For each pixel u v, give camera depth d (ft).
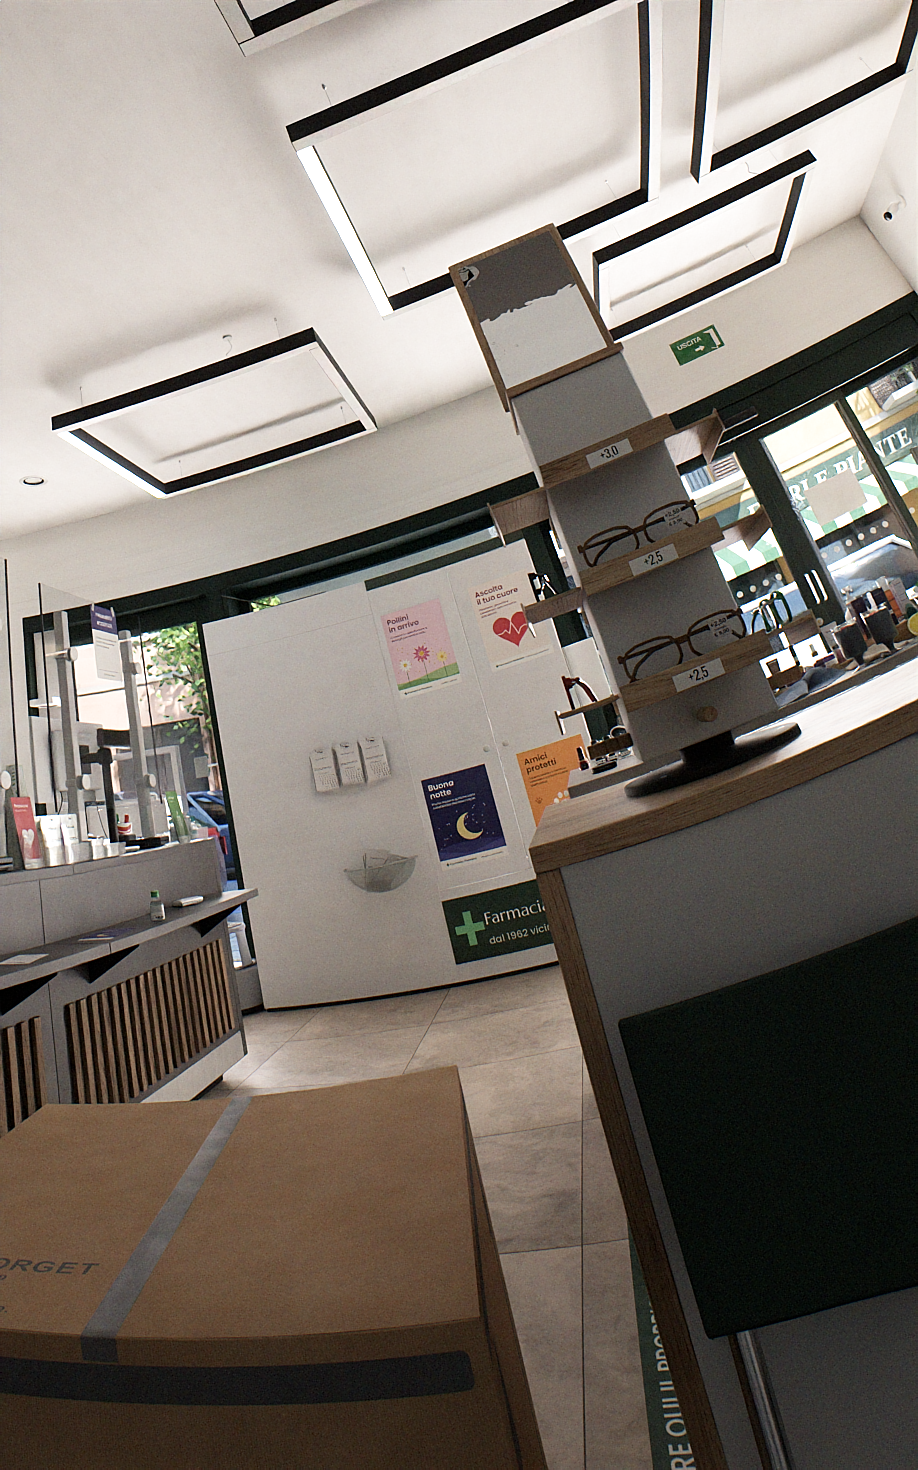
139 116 8.908
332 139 9.560
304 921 9.478
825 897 1.321
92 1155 1.979
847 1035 1.034
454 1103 1.968
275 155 9.617
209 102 8.900
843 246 13.190
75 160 9.244
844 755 1.513
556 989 6.848
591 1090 4.232
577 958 1.498
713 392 12.966
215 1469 0.795
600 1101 1.230
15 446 14.100
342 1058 6.370
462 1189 1.416
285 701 12.017
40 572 16.661
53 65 8.273
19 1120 3.891
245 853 10.532
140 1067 5.175
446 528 14.247
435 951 8.500
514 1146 3.744
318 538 14.748
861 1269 0.714
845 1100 0.943
